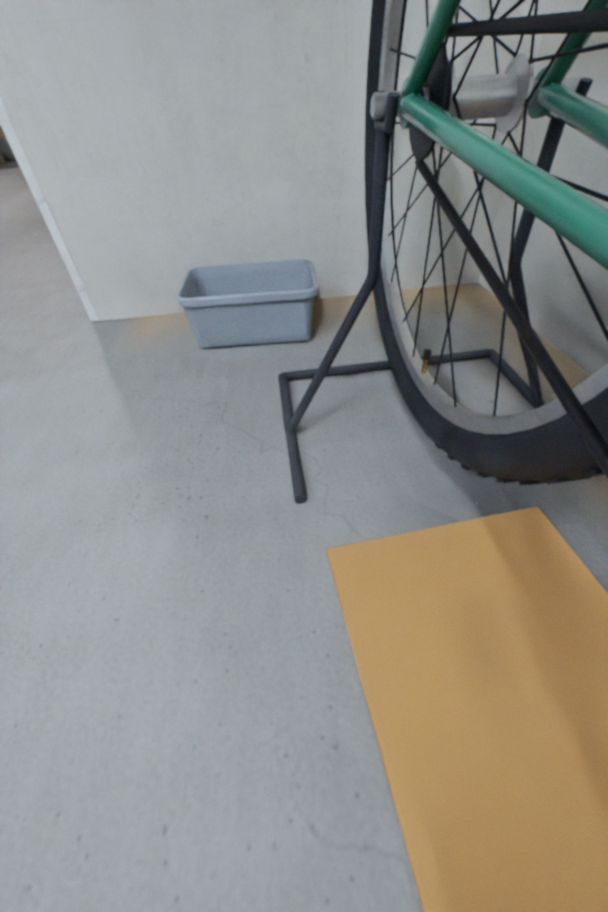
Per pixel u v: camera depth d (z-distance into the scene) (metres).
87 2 0.571
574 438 0.240
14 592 0.419
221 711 0.330
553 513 0.456
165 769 0.304
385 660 0.347
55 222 0.754
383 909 0.248
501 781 0.285
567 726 0.306
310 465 0.533
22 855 0.274
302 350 0.756
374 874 0.259
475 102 0.325
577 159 0.616
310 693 0.336
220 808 0.286
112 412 0.643
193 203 0.760
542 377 0.652
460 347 0.734
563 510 0.458
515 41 0.657
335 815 0.280
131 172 0.715
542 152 0.365
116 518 0.484
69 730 0.326
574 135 0.616
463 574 0.402
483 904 0.243
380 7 0.481
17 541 0.467
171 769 0.304
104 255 0.803
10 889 0.262
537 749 0.297
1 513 0.499
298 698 0.334
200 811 0.285
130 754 0.312
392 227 0.624
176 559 0.438
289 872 0.261
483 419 0.372
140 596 0.408
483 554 0.417
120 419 0.628
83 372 0.739
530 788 0.281
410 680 0.335
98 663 0.363
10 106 0.636
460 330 0.781
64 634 0.384
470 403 0.612
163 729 0.323
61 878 0.265
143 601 0.404
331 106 0.686
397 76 0.536
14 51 0.596
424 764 0.294
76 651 0.371
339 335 0.466
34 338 0.853
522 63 0.316
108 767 0.307
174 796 0.292
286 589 0.406
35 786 0.301
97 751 0.314
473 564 0.409
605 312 0.600
